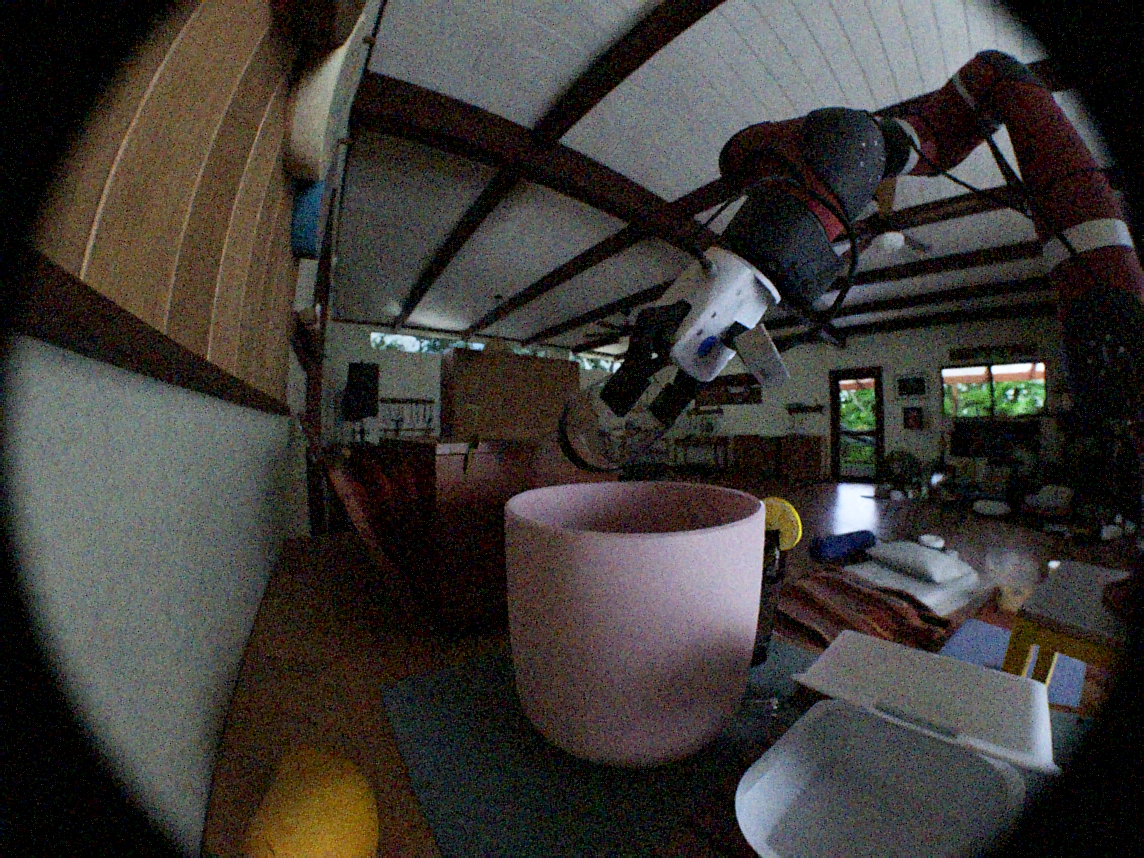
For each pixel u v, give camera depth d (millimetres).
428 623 409
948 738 75
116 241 81
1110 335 153
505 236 2946
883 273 3038
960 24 607
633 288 4251
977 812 82
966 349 4113
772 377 280
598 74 1243
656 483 364
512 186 2041
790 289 290
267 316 435
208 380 209
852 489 5088
